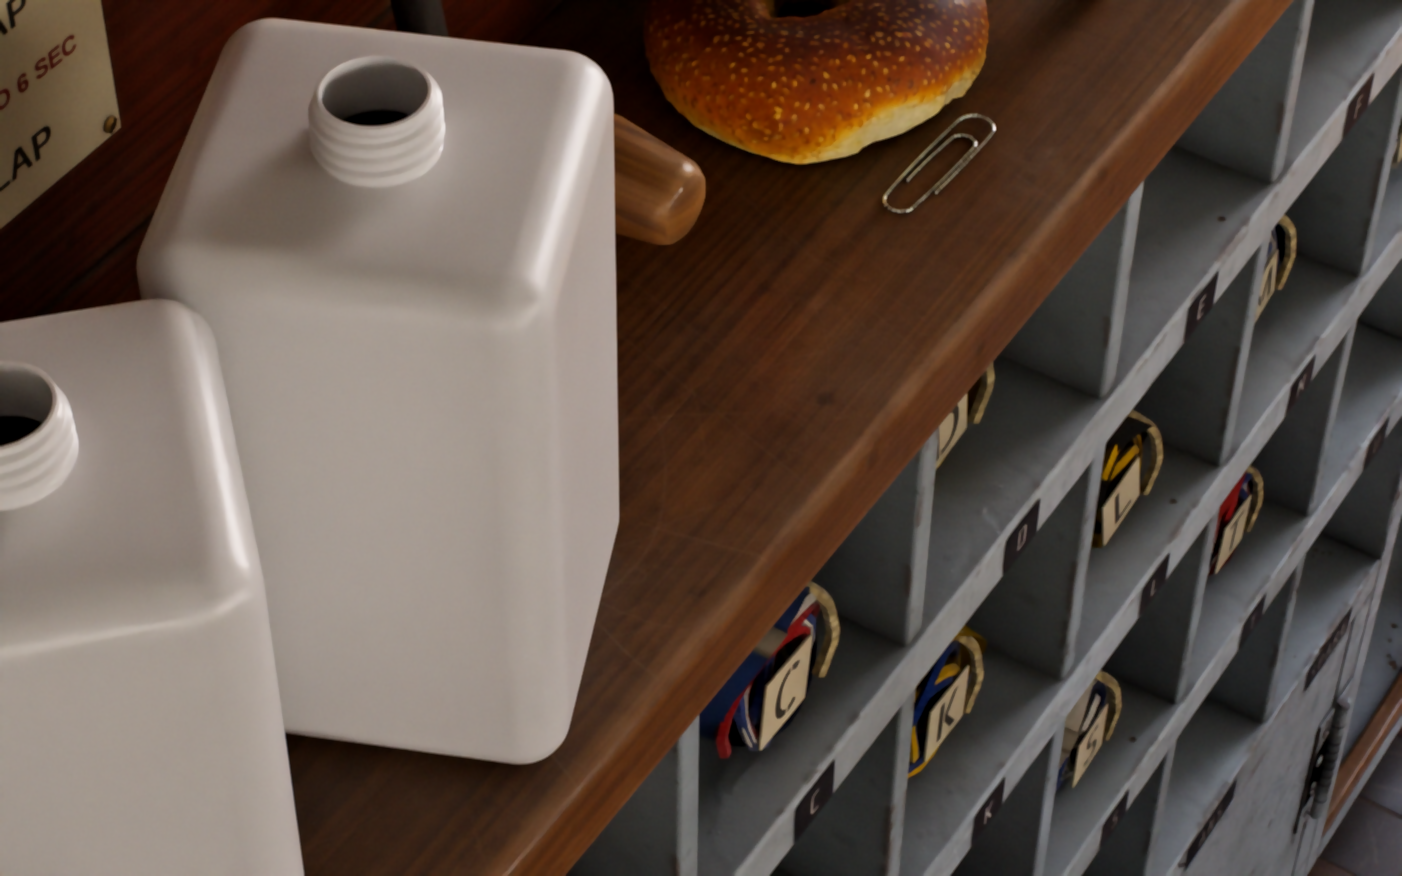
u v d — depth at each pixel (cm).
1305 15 108.4
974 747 114.7
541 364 65.1
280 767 62.8
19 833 61.6
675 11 89.8
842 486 81.4
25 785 60.6
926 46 88.7
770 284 86.0
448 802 74.0
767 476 81.1
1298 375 128.0
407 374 65.2
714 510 80.3
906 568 96.4
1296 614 157.7
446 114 67.4
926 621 99.6
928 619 99.6
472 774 74.6
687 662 77.2
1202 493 123.3
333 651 72.1
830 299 85.6
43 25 72.7
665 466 81.4
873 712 97.6
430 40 69.1
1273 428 128.0
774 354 84.2
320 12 82.7
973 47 90.0
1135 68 92.3
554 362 65.6
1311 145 115.2
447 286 64.0
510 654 71.1
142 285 65.1
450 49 68.9
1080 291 103.6
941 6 89.8
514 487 67.2
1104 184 89.8
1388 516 158.1
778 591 80.4
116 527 59.3
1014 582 114.9
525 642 70.9
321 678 72.9
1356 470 145.7
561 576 70.4
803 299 85.6
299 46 68.9
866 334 84.7
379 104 67.3
